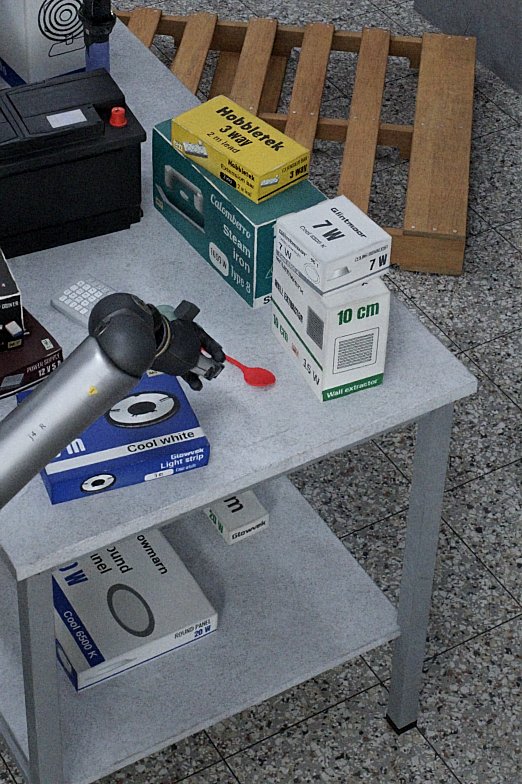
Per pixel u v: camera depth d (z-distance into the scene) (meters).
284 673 2.729
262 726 2.935
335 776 2.863
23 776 2.602
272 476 2.416
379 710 2.968
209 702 2.681
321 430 2.410
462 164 4.035
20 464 2.010
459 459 3.442
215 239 2.641
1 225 2.645
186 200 2.686
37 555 2.217
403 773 2.872
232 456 2.366
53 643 2.343
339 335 2.393
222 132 2.619
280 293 2.499
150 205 2.799
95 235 2.728
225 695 2.693
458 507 3.342
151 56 3.145
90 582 2.801
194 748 2.897
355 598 2.852
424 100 4.238
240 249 2.581
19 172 2.607
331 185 4.140
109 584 2.799
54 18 2.944
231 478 2.333
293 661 2.748
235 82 4.273
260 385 2.464
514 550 3.261
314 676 3.019
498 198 4.122
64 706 2.667
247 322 2.583
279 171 2.561
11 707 2.662
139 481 2.318
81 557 2.295
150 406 2.382
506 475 3.412
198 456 2.333
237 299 2.623
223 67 4.496
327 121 4.180
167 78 3.090
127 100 3.032
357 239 2.383
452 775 2.872
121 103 2.703
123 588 2.794
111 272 2.663
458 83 4.302
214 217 2.622
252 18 4.511
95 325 2.123
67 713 2.657
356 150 4.064
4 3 2.961
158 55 4.563
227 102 2.682
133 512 2.280
